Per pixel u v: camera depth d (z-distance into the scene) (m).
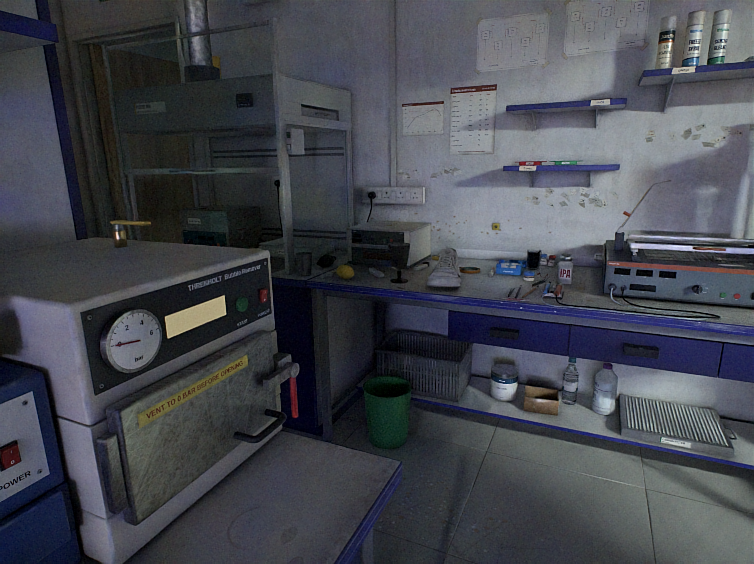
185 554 0.530
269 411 0.677
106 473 0.467
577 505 1.727
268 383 0.657
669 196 1.922
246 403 0.641
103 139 3.329
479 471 1.926
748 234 1.843
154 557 0.527
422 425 2.266
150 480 0.506
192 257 0.644
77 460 0.484
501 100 2.102
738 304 1.470
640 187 1.957
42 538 0.461
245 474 0.665
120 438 0.471
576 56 1.946
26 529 0.447
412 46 2.209
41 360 0.470
